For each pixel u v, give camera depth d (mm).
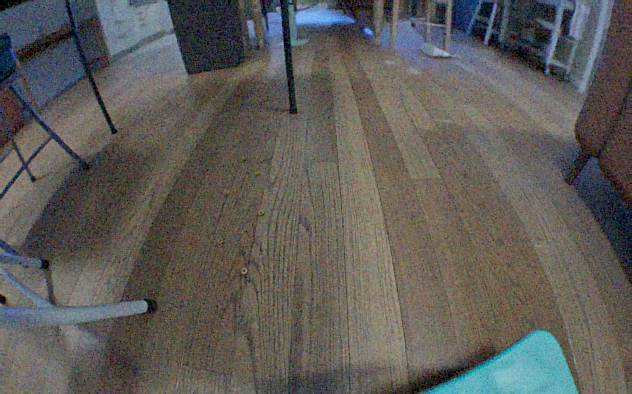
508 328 285
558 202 464
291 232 455
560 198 473
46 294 310
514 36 1816
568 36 1287
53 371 197
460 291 348
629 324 182
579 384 165
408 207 487
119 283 364
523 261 367
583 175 535
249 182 558
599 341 200
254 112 813
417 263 395
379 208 489
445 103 848
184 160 635
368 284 375
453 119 756
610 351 172
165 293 360
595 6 810
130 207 510
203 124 779
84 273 368
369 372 275
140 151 691
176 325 320
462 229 438
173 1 930
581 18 928
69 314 165
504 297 325
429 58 1348
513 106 879
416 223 457
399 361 282
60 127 1037
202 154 650
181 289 368
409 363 277
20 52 1063
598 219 402
